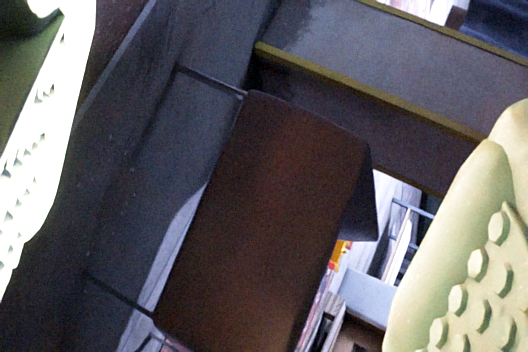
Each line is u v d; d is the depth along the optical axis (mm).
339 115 3009
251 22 2905
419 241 9547
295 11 3071
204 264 2137
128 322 2620
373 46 2931
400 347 83
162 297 2137
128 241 2463
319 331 5614
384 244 7290
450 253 77
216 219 2181
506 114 76
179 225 2802
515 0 3477
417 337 81
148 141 2408
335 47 2950
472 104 2739
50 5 57
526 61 2808
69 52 62
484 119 2699
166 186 2615
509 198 72
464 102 2748
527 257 66
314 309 5236
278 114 2262
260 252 2113
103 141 2157
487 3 3489
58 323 2183
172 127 2537
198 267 2138
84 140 2063
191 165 2758
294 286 2063
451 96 2768
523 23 3432
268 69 3052
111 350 2553
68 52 62
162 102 2424
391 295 5736
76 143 2030
